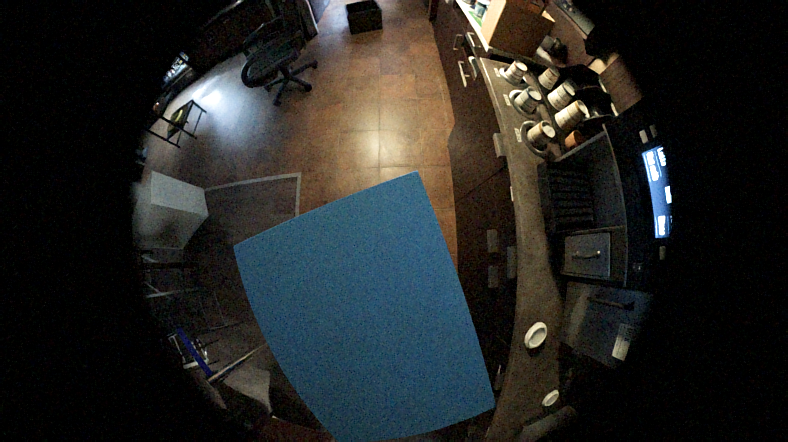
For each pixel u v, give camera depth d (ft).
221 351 4.020
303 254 1.292
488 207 2.643
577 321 1.270
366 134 4.978
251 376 3.950
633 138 0.562
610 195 1.227
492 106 2.152
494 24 1.673
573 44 1.685
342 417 1.089
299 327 1.218
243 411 3.459
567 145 1.778
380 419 1.095
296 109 5.121
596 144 1.069
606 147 1.061
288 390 3.957
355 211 1.332
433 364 1.188
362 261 1.290
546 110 1.920
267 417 3.134
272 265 1.277
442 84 5.233
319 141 4.959
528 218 1.732
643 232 0.554
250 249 1.290
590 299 1.072
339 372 1.170
